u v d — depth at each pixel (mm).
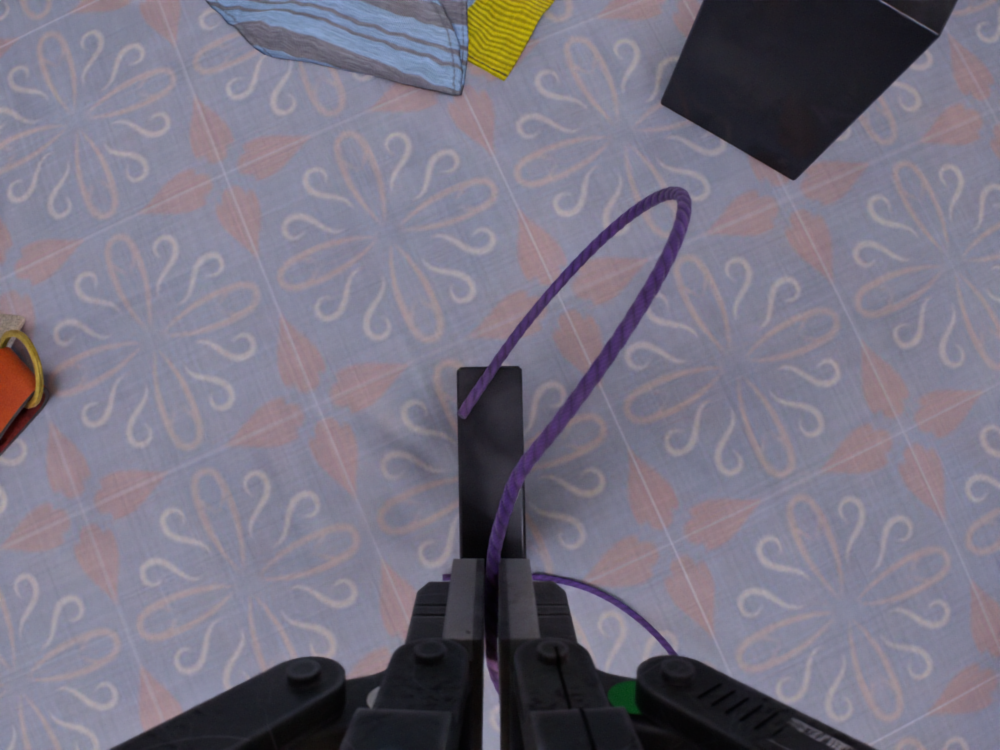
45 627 278
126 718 274
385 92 301
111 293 292
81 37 305
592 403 286
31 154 299
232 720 88
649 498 282
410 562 280
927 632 276
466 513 174
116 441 286
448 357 288
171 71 302
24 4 307
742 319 289
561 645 106
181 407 287
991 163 296
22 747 273
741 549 280
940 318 289
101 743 273
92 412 287
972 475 282
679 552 280
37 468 285
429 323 290
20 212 296
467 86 301
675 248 118
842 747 82
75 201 296
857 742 83
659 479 283
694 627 277
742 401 286
